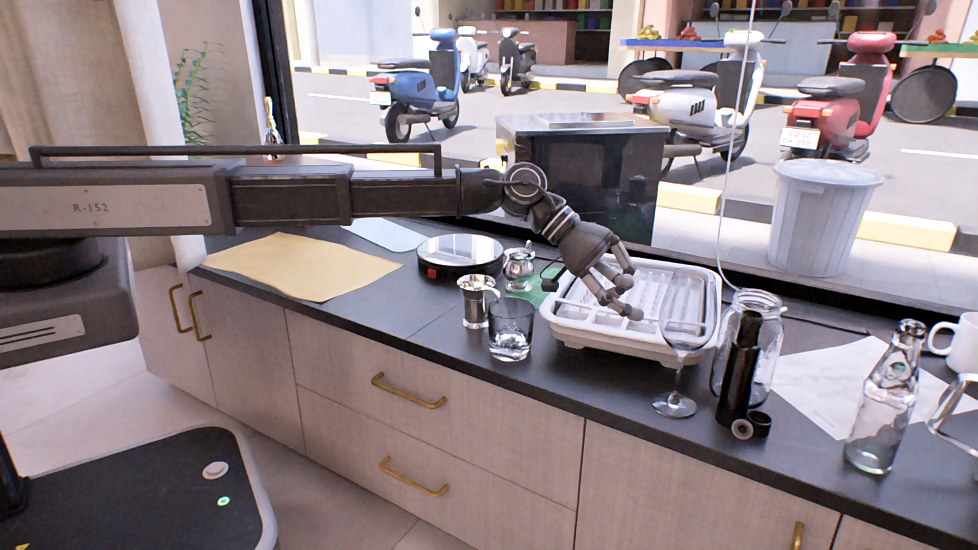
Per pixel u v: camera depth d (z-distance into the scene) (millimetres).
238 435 1274
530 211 860
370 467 1309
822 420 865
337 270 1375
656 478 891
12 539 1016
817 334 1109
